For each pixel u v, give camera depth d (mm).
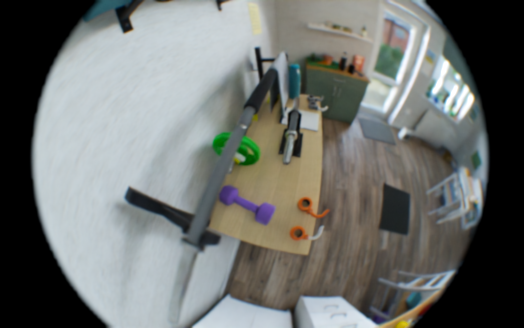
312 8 737
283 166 559
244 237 421
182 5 146
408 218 807
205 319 327
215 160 581
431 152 1125
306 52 1322
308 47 1247
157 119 261
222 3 254
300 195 482
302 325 343
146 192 253
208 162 530
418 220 725
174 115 315
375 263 700
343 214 1101
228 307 551
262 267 944
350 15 619
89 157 98
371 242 852
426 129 1066
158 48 178
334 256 889
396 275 480
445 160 875
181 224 212
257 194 507
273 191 506
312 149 586
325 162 1451
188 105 358
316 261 901
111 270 84
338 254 890
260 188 519
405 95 1065
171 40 199
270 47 997
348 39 922
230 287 832
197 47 296
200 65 344
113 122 144
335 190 1255
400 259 580
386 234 835
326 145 1576
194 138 422
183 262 143
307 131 647
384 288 454
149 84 204
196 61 320
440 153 989
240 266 964
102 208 122
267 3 619
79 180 73
